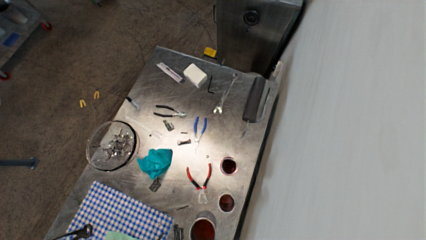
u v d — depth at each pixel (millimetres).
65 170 1472
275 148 638
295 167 414
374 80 253
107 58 1839
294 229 325
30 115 1657
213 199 631
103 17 2037
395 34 244
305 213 308
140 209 629
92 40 1929
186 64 828
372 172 203
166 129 726
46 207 1383
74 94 1712
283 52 1337
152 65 834
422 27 205
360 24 348
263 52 1300
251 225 599
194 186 648
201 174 661
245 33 1193
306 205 313
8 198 1418
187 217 615
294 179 397
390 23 262
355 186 221
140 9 2053
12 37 1777
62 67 1826
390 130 199
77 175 1454
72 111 1652
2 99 1729
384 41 261
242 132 707
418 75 189
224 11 1089
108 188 658
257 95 698
